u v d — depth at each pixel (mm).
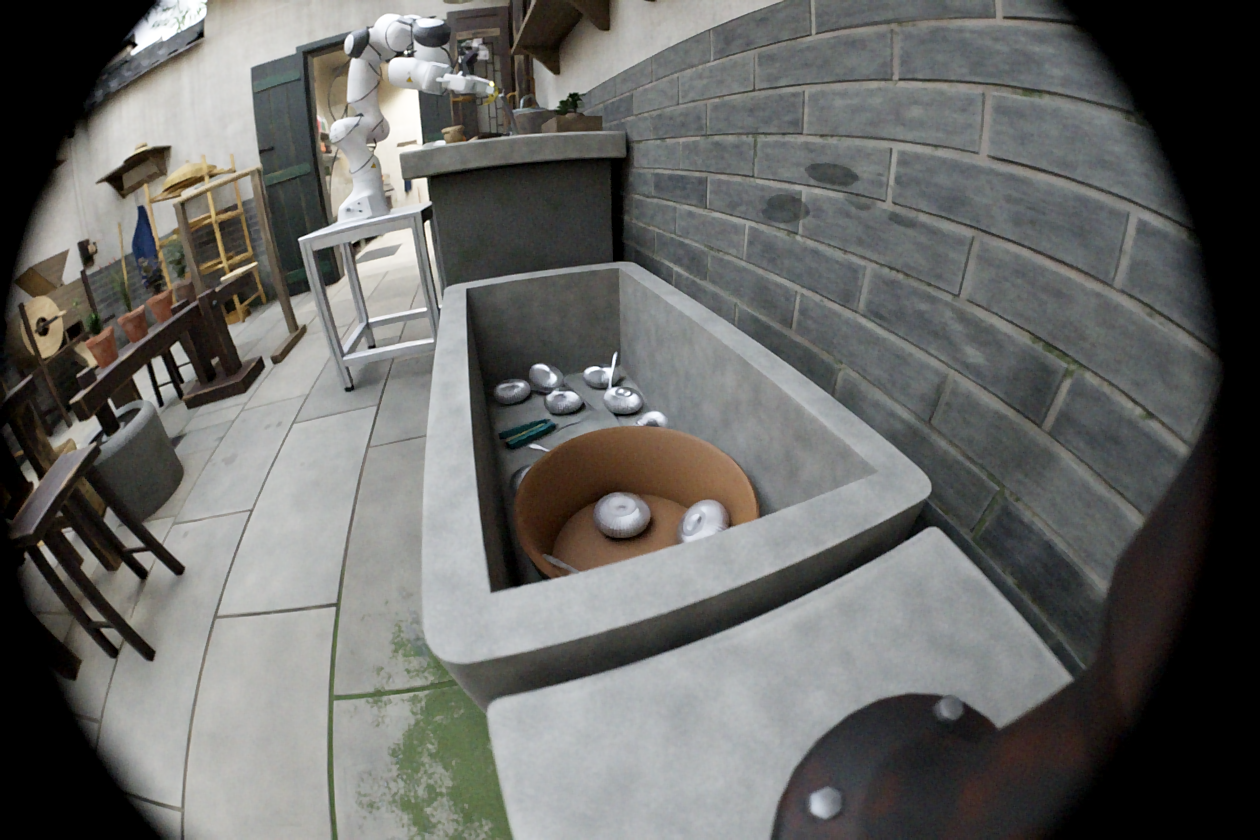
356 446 1157
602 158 938
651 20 647
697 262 777
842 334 470
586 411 951
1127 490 160
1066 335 205
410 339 1833
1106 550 176
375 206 1256
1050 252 200
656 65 696
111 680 391
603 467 683
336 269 3056
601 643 258
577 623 253
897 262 362
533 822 155
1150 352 133
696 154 673
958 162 255
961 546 336
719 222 669
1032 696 159
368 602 722
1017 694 166
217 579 707
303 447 1155
